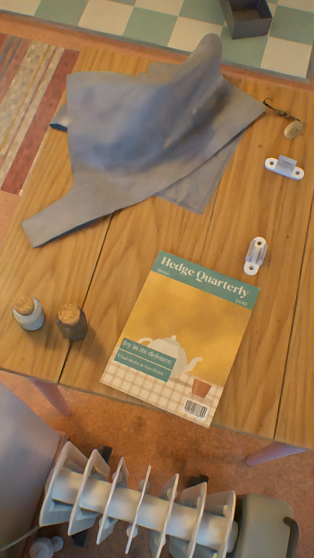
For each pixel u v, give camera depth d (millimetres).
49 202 907
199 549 1060
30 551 1146
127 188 916
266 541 826
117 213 901
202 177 930
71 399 1536
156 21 2106
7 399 864
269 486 1456
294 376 800
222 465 1475
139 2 2145
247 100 984
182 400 778
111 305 838
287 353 817
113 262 866
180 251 876
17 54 2026
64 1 2139
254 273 858
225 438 1503
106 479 1238
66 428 1505
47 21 2095
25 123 1902
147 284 847
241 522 873
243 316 829
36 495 1314
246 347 815
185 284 848
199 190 920
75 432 1501
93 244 878
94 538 1399
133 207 906
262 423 772
